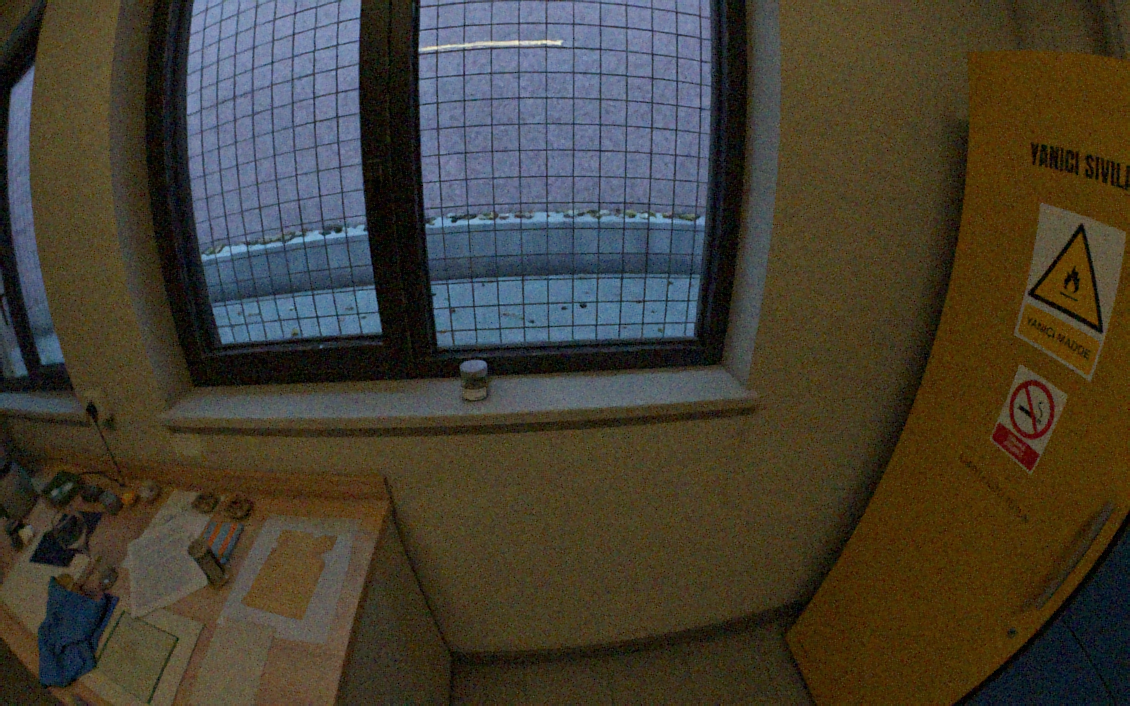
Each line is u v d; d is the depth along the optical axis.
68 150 0.389
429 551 0.961
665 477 0.925
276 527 0.731
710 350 0.936
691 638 1.311
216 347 0.806
